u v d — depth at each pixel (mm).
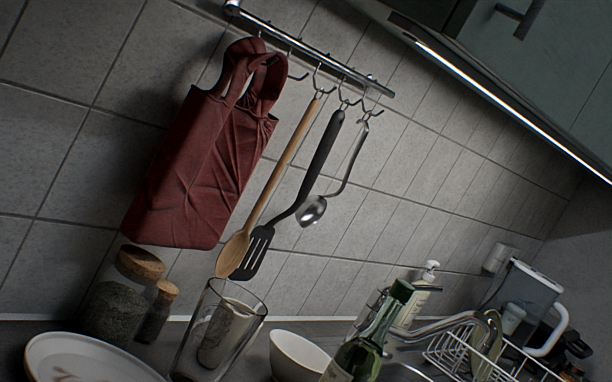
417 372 1794
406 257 1960
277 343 1379
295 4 1184
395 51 1452
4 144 926
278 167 1252
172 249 1264
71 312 1161
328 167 1484
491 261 2398
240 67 1069
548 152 2345
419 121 1655
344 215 1621
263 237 1356
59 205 1040
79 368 1038
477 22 886
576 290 2727
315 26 1245
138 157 1104
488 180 2103
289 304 1641
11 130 924
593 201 2735
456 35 869
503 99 1205
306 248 1576
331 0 1242
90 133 1017
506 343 2105
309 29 1238
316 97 1344
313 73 1248
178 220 1122
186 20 1041
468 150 1911
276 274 1541
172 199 1075
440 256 2123
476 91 1715
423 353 1899
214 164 1140
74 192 1048
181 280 1323
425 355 1893
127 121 1055
